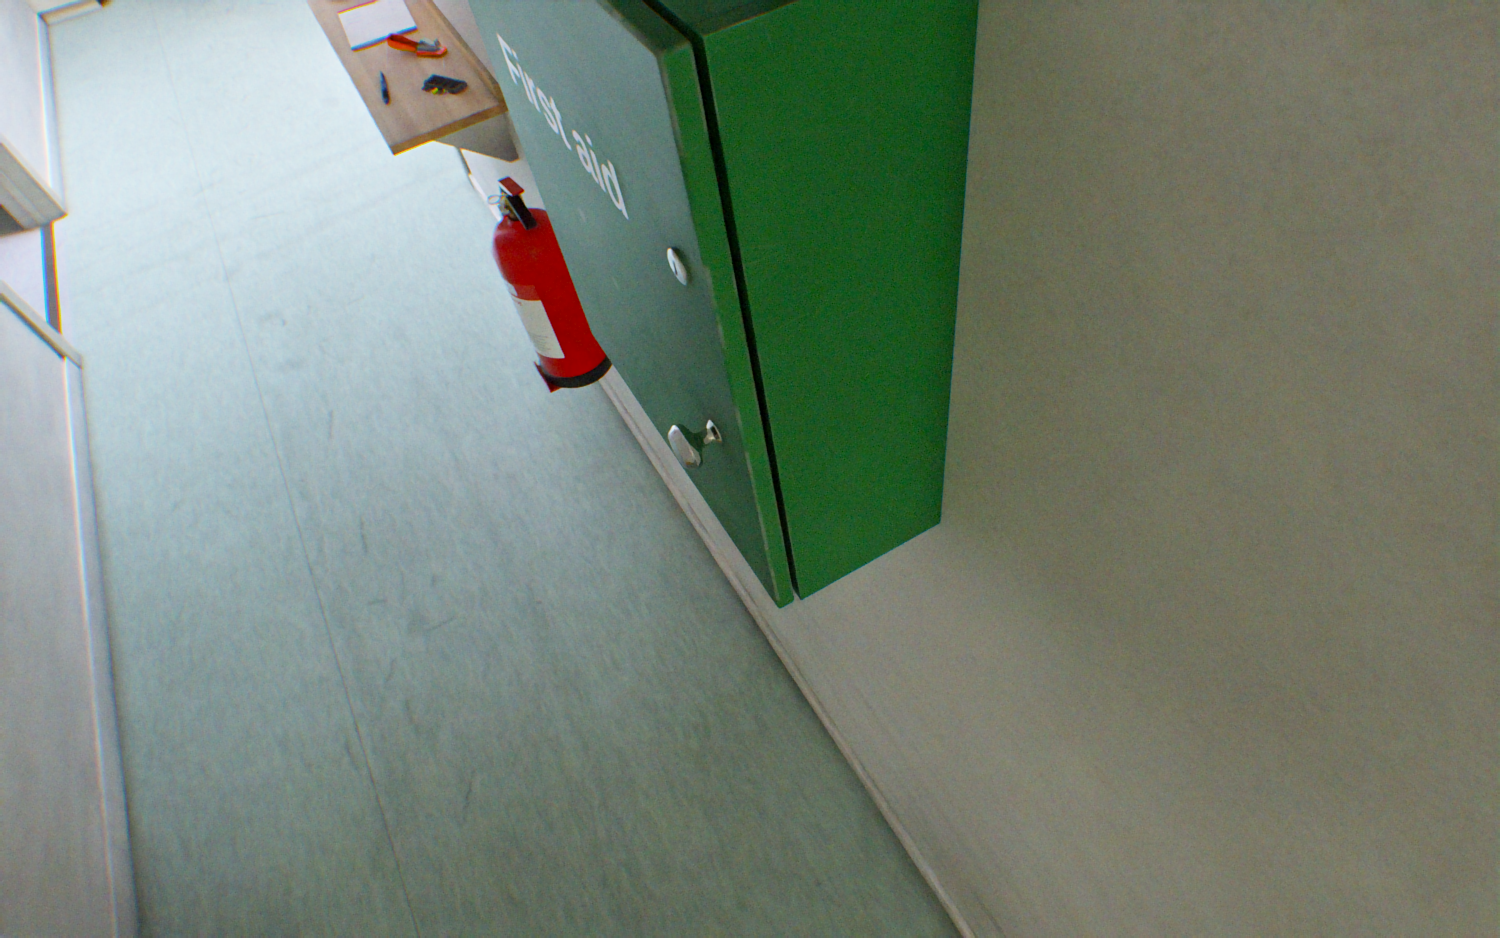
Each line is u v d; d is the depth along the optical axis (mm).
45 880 1650
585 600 2158
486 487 2402
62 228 3409
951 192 507
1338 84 291
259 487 2493
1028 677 781
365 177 3380
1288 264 342
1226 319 383
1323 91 297
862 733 1618
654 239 522
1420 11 260
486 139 1922
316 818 1904
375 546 2324
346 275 3028
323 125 3651
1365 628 396
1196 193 365
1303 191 321
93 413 2755
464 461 2466
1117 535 544
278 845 1878
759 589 1876
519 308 1736
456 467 2456
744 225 449
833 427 609
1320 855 512
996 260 519
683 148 402
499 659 2087
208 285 3084
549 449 2458
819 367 557
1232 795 567
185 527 2435
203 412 2702
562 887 1766
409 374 2699
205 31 4327
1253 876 593
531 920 1735
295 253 3138
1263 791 533
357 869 1830
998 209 493
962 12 424
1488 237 273
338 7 2138
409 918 1762
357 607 2217
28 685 1881
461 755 1955
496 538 2297
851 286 520
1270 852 559
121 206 3456
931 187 496
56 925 1620
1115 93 378
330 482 2475
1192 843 650
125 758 2038
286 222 3260
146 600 2301
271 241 3198
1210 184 357
